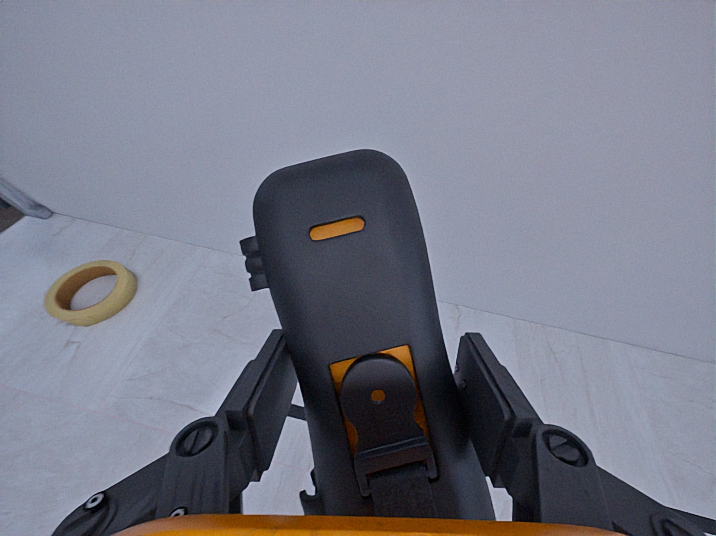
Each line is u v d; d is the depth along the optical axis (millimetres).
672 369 408
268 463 83
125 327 382
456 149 228
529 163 224
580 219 258
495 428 75
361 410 87
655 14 143
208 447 62
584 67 167
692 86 163
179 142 288
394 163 93
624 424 358
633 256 280
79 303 397
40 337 365
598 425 355
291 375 106
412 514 81
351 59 191
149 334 379
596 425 355
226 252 470
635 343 421
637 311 354
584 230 267
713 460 342
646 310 348
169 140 289
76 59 236
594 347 419
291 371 106
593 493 54
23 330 369
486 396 81
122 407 326
